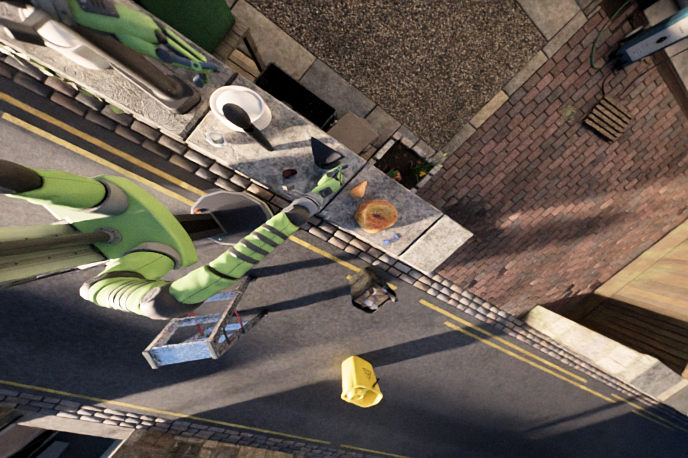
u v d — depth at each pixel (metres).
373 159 1.580
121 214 0.642
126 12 0.252
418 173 1.559
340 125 1.223
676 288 2.096
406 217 0.897
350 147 1.270
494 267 2.232
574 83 1.724
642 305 2.185
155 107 0.651
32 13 0.221
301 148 0.747
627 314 2.218
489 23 1.499
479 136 1.750
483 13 1.474
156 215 0.662
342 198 0.830
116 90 0.624
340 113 1.541
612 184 2.108
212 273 0.359
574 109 1.795
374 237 0.905
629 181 2.131
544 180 1.978
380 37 1.430
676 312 1.990
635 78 1.790
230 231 1.454
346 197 0.831
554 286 2.469
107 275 0.519
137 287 0.397
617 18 1.615
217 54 0.948
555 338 2.168
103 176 0.605
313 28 1.362
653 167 2.114
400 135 1.548
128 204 0.636
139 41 0.271
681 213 2.385
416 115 1.627
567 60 1.658
